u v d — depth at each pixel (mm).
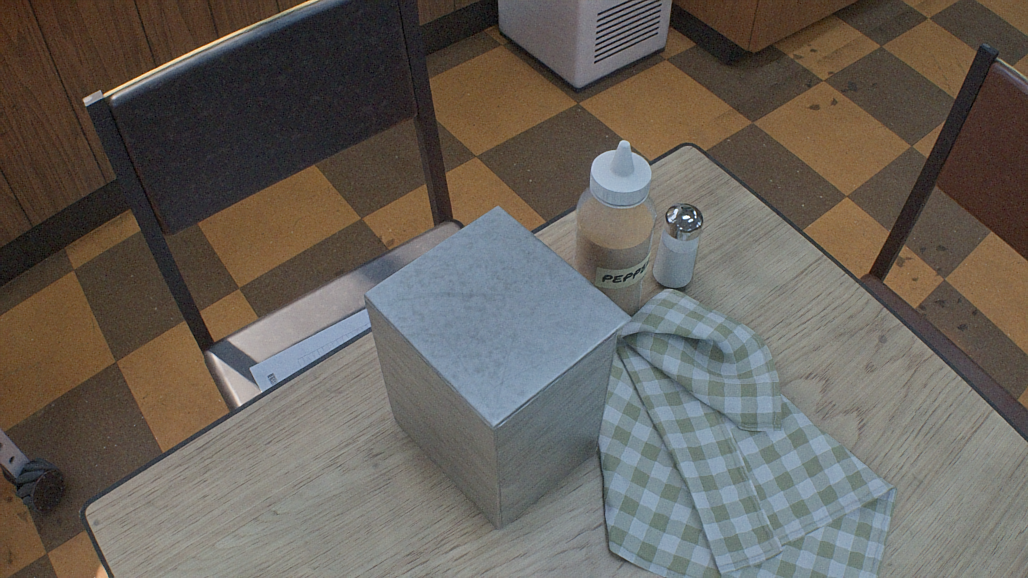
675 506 638
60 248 1788
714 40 2128
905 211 1062
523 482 595
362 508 642
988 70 875
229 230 1813
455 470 625
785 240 799
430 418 595
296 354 1063
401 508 642
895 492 632
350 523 634
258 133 945
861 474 636
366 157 1939
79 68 1535
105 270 1751
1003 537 605
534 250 573
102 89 1607
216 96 884
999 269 1730
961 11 2374
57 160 1639
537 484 620
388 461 667
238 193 977
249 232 1808
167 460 664
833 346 726
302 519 636
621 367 711
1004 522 614
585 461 665
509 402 504
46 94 1518
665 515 634
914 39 2256
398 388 618
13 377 1582
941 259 1747
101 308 1689
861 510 629
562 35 1967
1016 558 593
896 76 2140
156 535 623
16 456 1334
